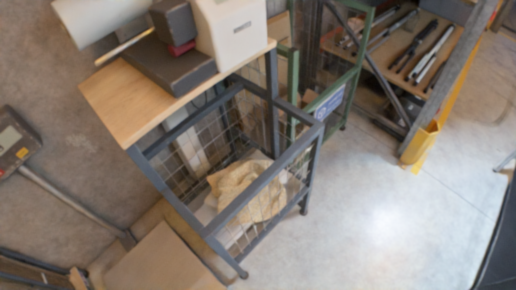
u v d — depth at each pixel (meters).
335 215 1.252
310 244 1.178
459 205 1.241
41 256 0.837
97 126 0.796
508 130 1.543
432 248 1.126
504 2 2.191
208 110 0.765
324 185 1.346
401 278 1.062
